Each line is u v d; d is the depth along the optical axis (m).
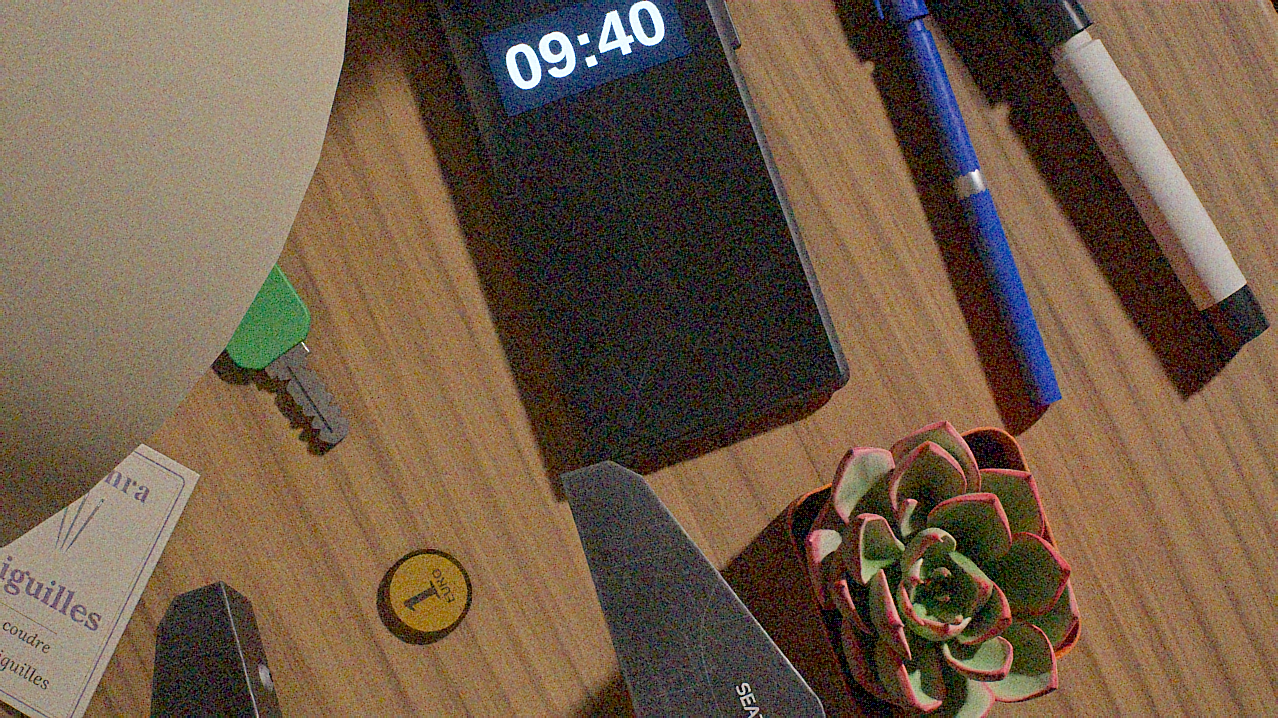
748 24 0.516
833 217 0.515
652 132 0.506
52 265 0.272
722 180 0.505
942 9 0.516
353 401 0.514
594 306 0.504
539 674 0.511
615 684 0.511
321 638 0.511
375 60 0.517
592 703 0.511
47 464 0.317
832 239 0.514
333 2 0.334
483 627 0.511
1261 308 0.502
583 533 0.380
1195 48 0.516
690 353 0.504
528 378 0.514
